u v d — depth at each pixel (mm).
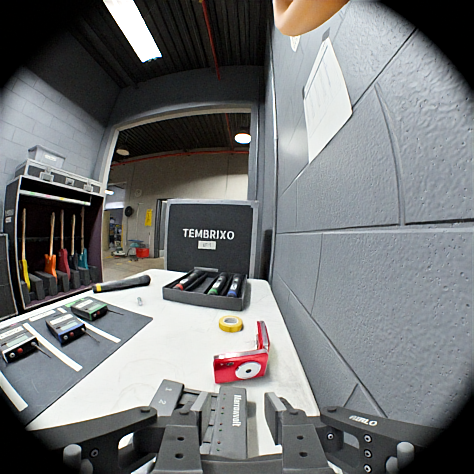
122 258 4567
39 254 1181
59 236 1492
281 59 560
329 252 279
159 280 743
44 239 1141
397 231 118
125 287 561
